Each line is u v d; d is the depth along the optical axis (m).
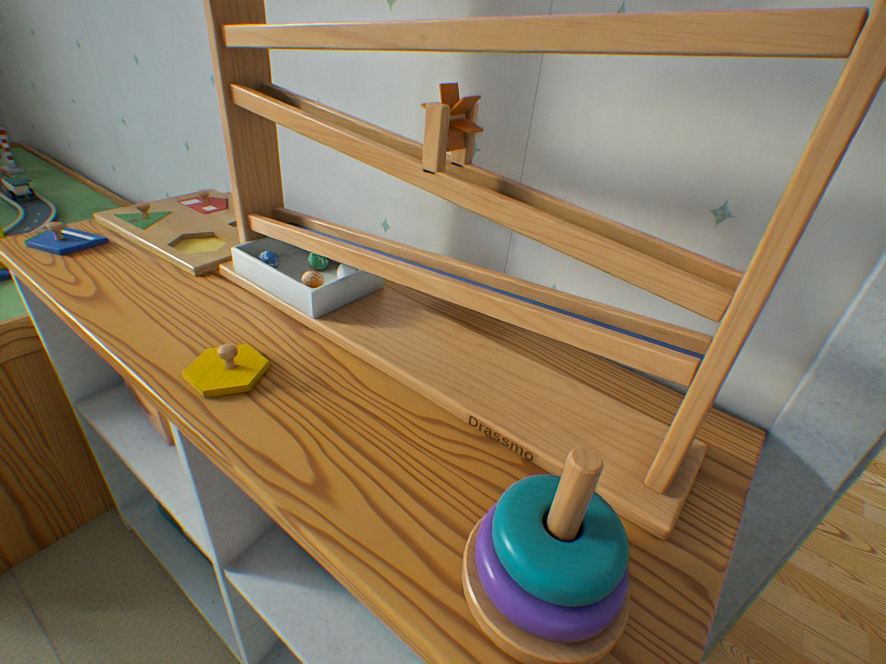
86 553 0.921
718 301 0.283
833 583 1.005
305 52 0.645
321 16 0.604
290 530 0.336
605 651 0.268
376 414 0.423
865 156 0.347
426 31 0.332
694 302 0.292
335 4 0.583
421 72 0.546
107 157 1.193
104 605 0.847
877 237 0.360
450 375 0.452
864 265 0.371
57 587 0.866
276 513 0.340
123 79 0.986
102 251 0.633
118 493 0.913
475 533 0.318
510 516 0.275
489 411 0.415
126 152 1.114
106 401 0.788
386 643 0.523
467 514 0.346
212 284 0.586
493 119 0.514
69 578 0.880
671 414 0.458
